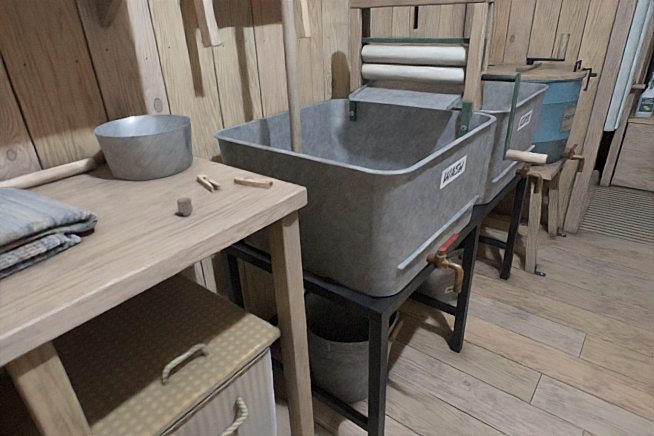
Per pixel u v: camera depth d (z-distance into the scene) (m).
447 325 1.499
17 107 0.706
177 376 0.686
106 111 0.823
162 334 0.779
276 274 0.747
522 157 1.016
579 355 1.365
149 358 0.725
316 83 1.296
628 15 1.637
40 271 0.479
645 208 2.283
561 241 2.003
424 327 1.494
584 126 1.888
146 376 0.689
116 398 0.650
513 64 1.821
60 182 0.746
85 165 0.782
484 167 1.136
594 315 1.520
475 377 1.284
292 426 0.932
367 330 1.366
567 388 1.235
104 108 0.824
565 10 1.773
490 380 1.271
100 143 0.722
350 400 1.211
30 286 0.452
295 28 1.167
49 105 0.742
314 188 0.797
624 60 2.112
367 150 1.279
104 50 0.791
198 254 0.539
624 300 1.591
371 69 1.176
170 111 0.931
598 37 1.737
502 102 1.490
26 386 0.424
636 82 2.303
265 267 0.977
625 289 1.652
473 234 1.176
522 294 1.645
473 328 1.480
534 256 1.745
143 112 0.881
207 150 1.035
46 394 0.443
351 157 1.326
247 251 1.011
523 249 1.950
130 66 0.836
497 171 1.170
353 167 0.706
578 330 1.454
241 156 0.900
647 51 2.240
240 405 0.729
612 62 1.723
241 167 0.918
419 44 1.750
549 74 1.521
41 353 0.428
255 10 1.044
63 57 0.741
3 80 0.682
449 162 0.832
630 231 2.059
